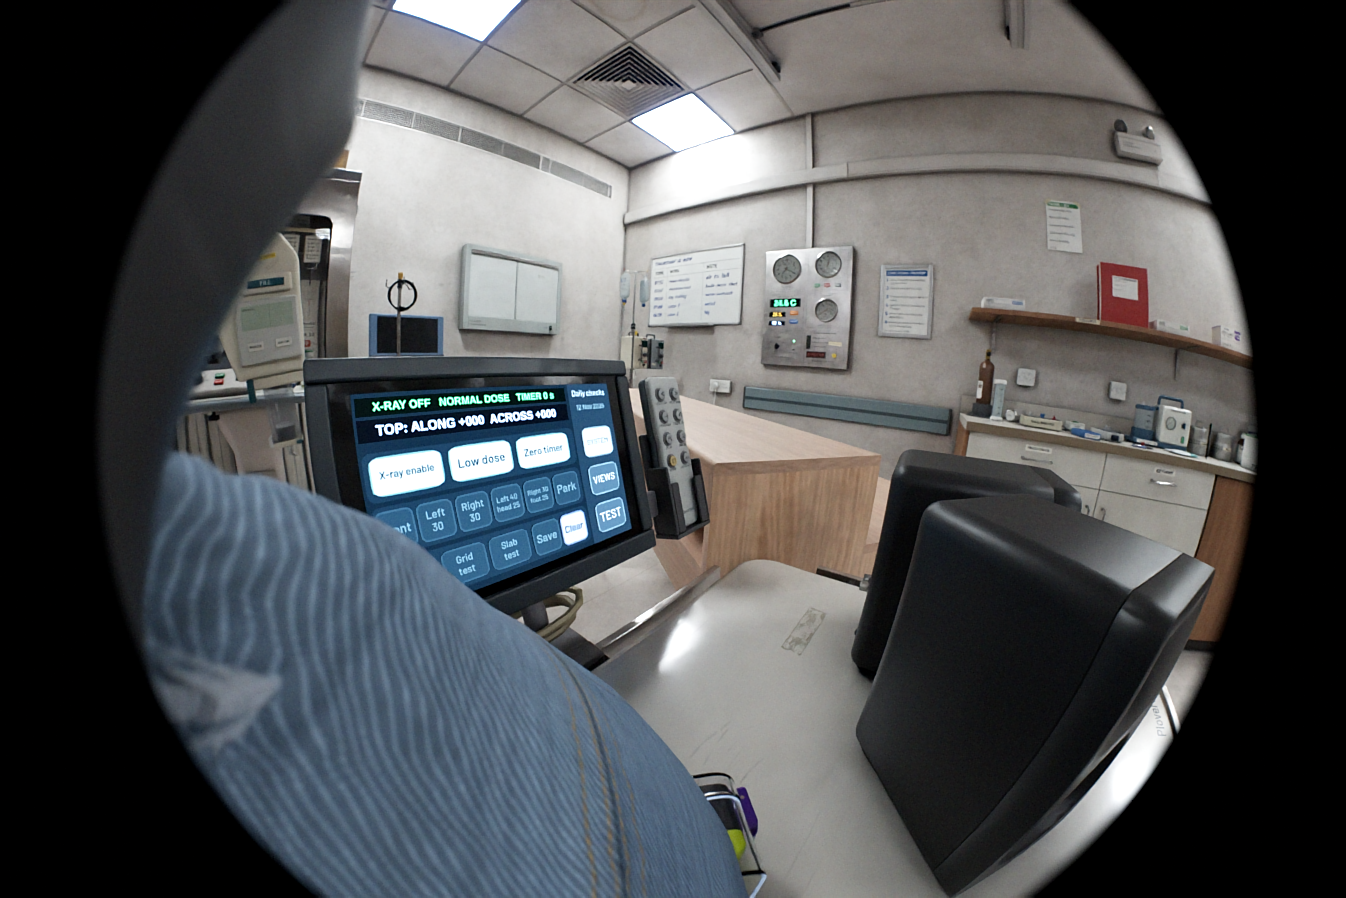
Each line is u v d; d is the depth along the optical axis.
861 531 0.601
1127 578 0.074
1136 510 0.948
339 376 0.195
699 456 0.539
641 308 3.267
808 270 2.293
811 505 0.554
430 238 2.006
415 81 1.601
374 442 0.213
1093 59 0.700
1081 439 1.099
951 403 1.905
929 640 0.152
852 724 0.215
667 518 0.427
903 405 2.062
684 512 0.448
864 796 0.159
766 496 0.524
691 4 1.272
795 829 0.144
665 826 0.059
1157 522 0.875
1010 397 1.691
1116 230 1.143
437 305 2.139
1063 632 0.085
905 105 1.736
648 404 0.436
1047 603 0.094
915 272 1.926
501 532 0.276
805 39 1.430
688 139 2.623
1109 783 0.094
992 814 0.083
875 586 0.253
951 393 1.899
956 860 0.087
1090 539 0.108
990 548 0.126
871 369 2.177
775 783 0.176
